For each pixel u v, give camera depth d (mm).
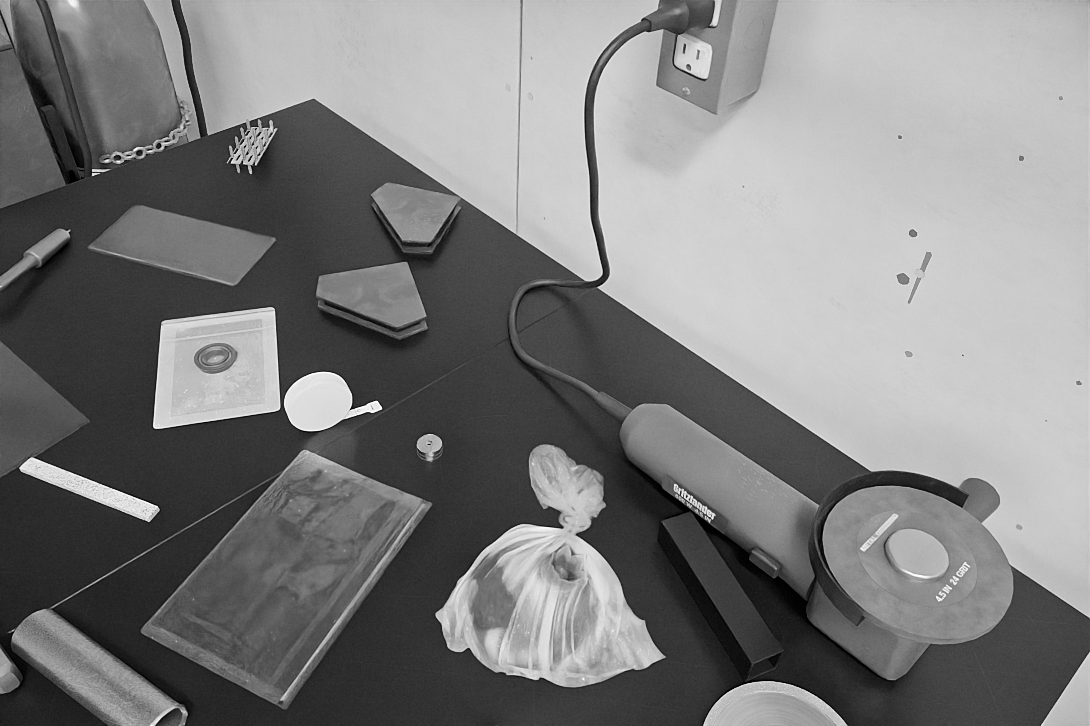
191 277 868
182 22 1245
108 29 1113
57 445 710
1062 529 666
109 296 842
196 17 1385
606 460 722
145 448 712
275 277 873
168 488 684
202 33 1396
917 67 585
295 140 1058
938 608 530
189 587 624
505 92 912
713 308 833
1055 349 605
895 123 615
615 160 838
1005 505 693
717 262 801
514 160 953
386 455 717
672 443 669
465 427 742
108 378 766
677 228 819
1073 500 648
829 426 793
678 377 795
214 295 850
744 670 585
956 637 516
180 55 1503
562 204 927
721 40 623
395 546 655
